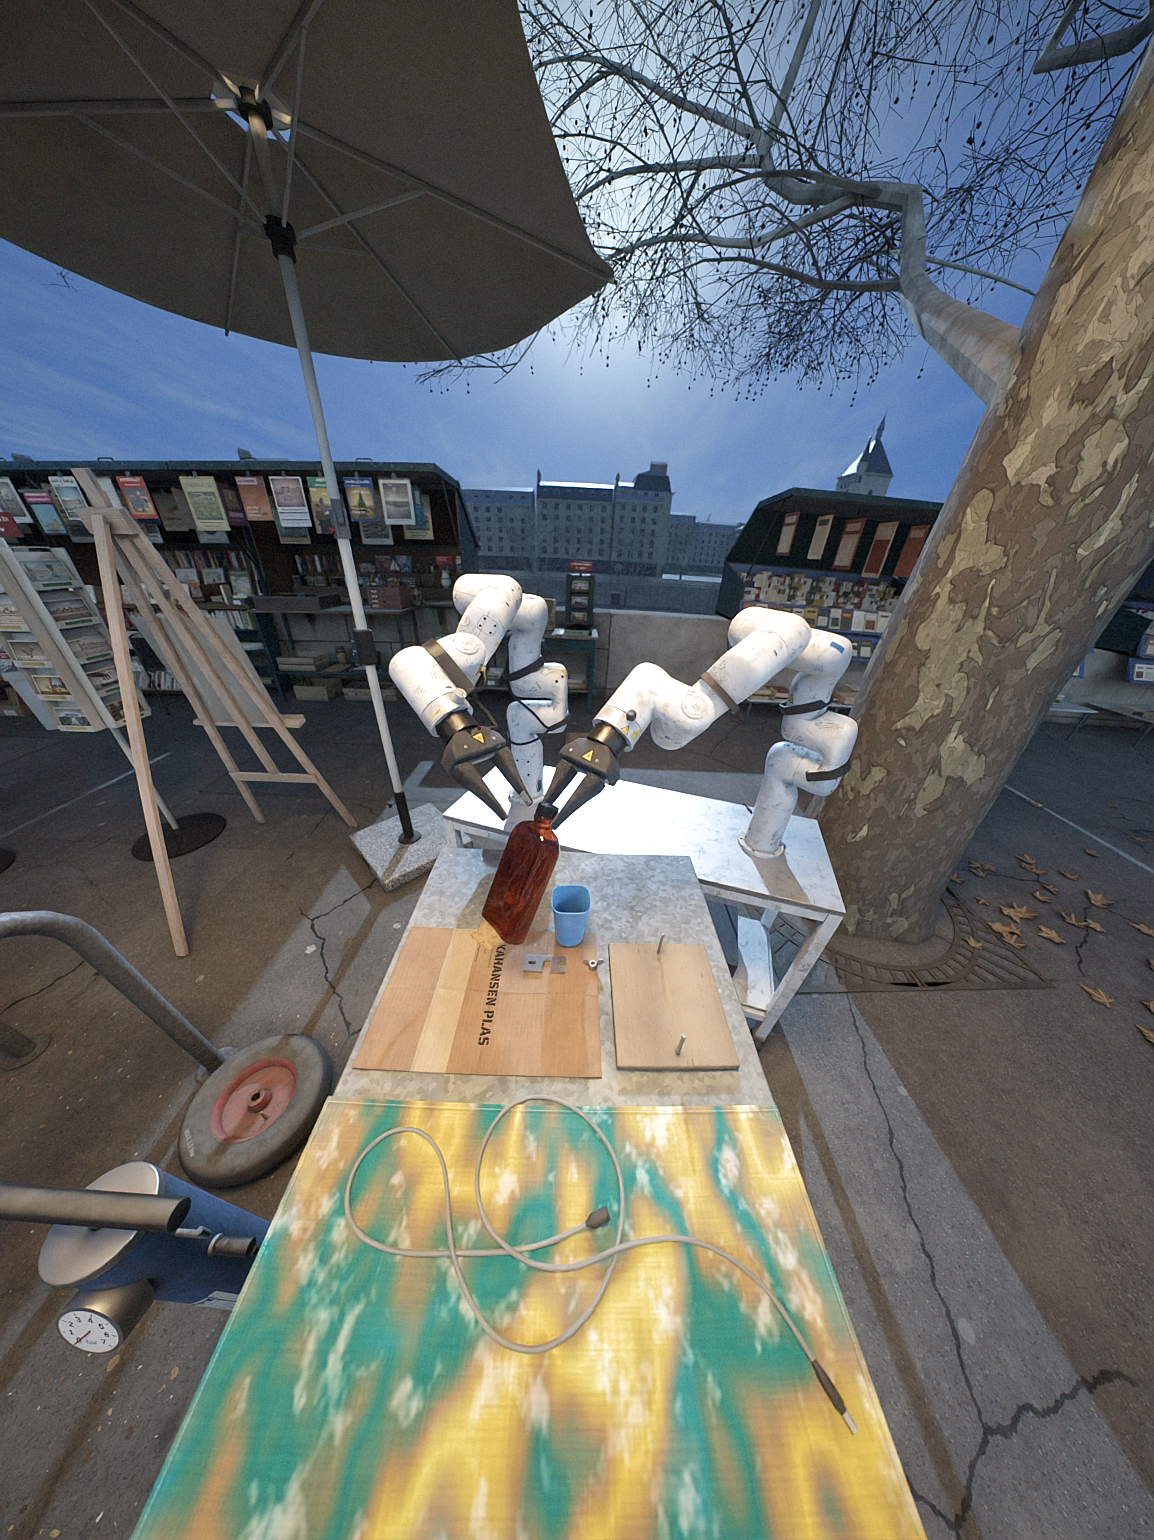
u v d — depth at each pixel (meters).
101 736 3.036
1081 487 0.930
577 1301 0.336
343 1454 0.264
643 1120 0.463
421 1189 0.397
